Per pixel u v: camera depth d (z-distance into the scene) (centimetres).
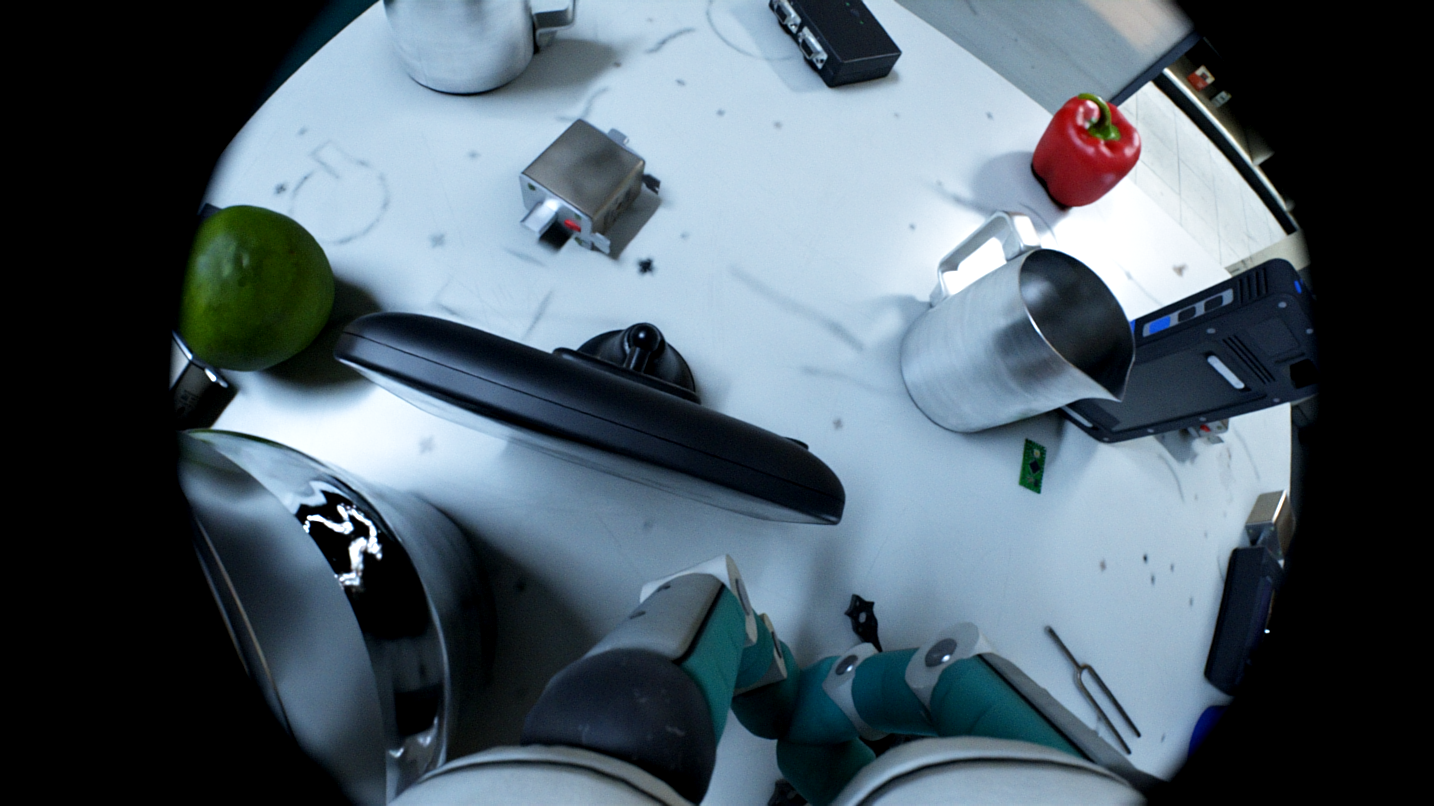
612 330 24.3
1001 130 40.8
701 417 13.0
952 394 27.4
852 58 34.0
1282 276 18.7
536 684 21.0
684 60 32.7
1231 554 36.6
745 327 28.6
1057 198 39.2
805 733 11.8
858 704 10.6
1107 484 33.8
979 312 24.6
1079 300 26.7
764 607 24.8
